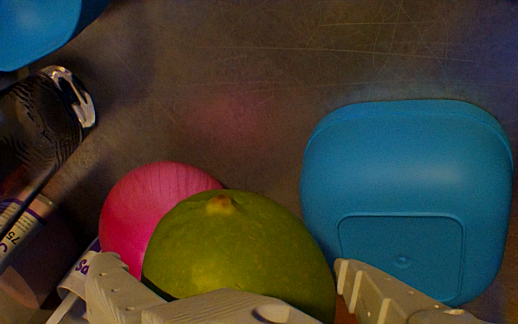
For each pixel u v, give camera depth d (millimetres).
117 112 234
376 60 167
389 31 157
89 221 314
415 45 157
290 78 186
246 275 99
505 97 153
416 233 154
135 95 222
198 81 203
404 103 169
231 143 219
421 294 101
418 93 168
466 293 164
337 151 163
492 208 141
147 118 229
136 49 204
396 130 158
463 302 170
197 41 190
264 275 100
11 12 196
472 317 62
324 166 164
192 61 198
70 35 154
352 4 156
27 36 200
